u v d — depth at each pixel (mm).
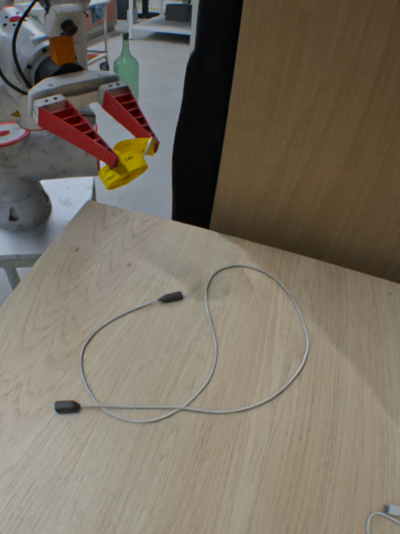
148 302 536
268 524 327
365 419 409
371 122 475
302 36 433
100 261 602
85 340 495
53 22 339
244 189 647
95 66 3988
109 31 5540
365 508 329
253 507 342
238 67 500
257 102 527
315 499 343
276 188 620
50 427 405
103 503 345
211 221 726
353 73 439
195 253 620
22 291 552
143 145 390
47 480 359
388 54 401
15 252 753
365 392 436
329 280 581
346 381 450
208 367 469
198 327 514
